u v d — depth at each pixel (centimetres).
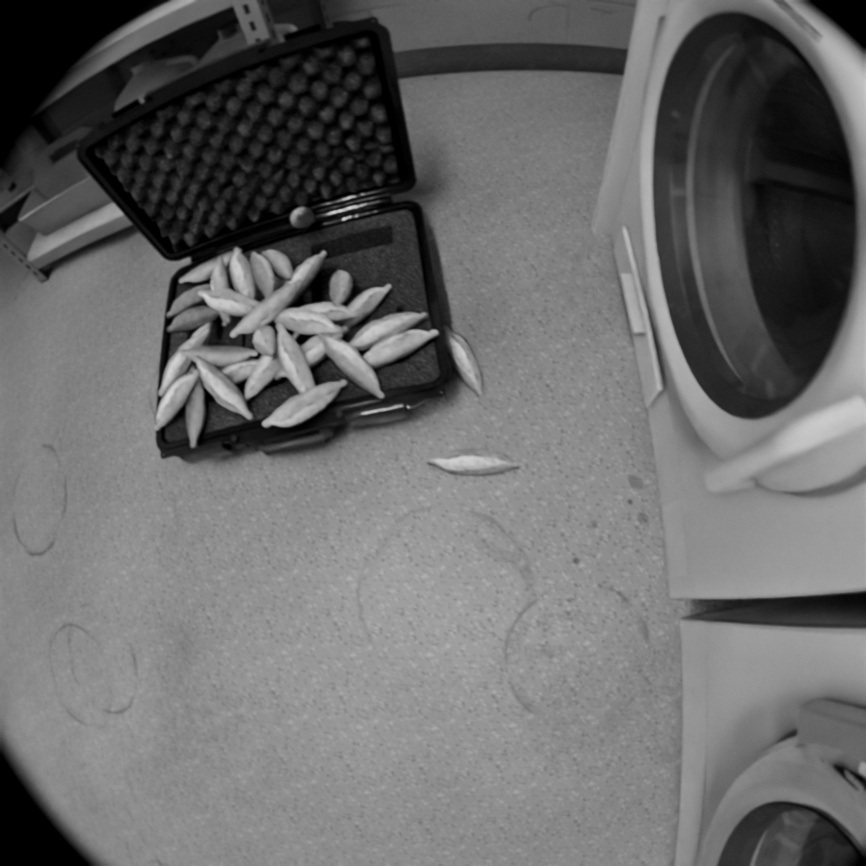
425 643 68.3
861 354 19.8
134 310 85.4
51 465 77.7
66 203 75.7
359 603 70.0
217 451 67.1
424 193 88.0
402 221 78.0
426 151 91.3
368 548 72.0
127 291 87.0
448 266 83.3
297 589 70.7
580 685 65.9
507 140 91.5
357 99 57.6
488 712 65.5
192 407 67.5
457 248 84.2
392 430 76.3
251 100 52.4
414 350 70.3
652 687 65.2
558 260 82.9
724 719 47.9
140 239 90.9
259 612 69.9
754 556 41.6
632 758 62.5
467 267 83.1
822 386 24.0
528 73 98.7
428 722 65.4
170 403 66.0
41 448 78.8
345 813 61.5
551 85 97.0
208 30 70.6
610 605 68.7
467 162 89.9
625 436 74.7
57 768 60.7
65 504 75.4
